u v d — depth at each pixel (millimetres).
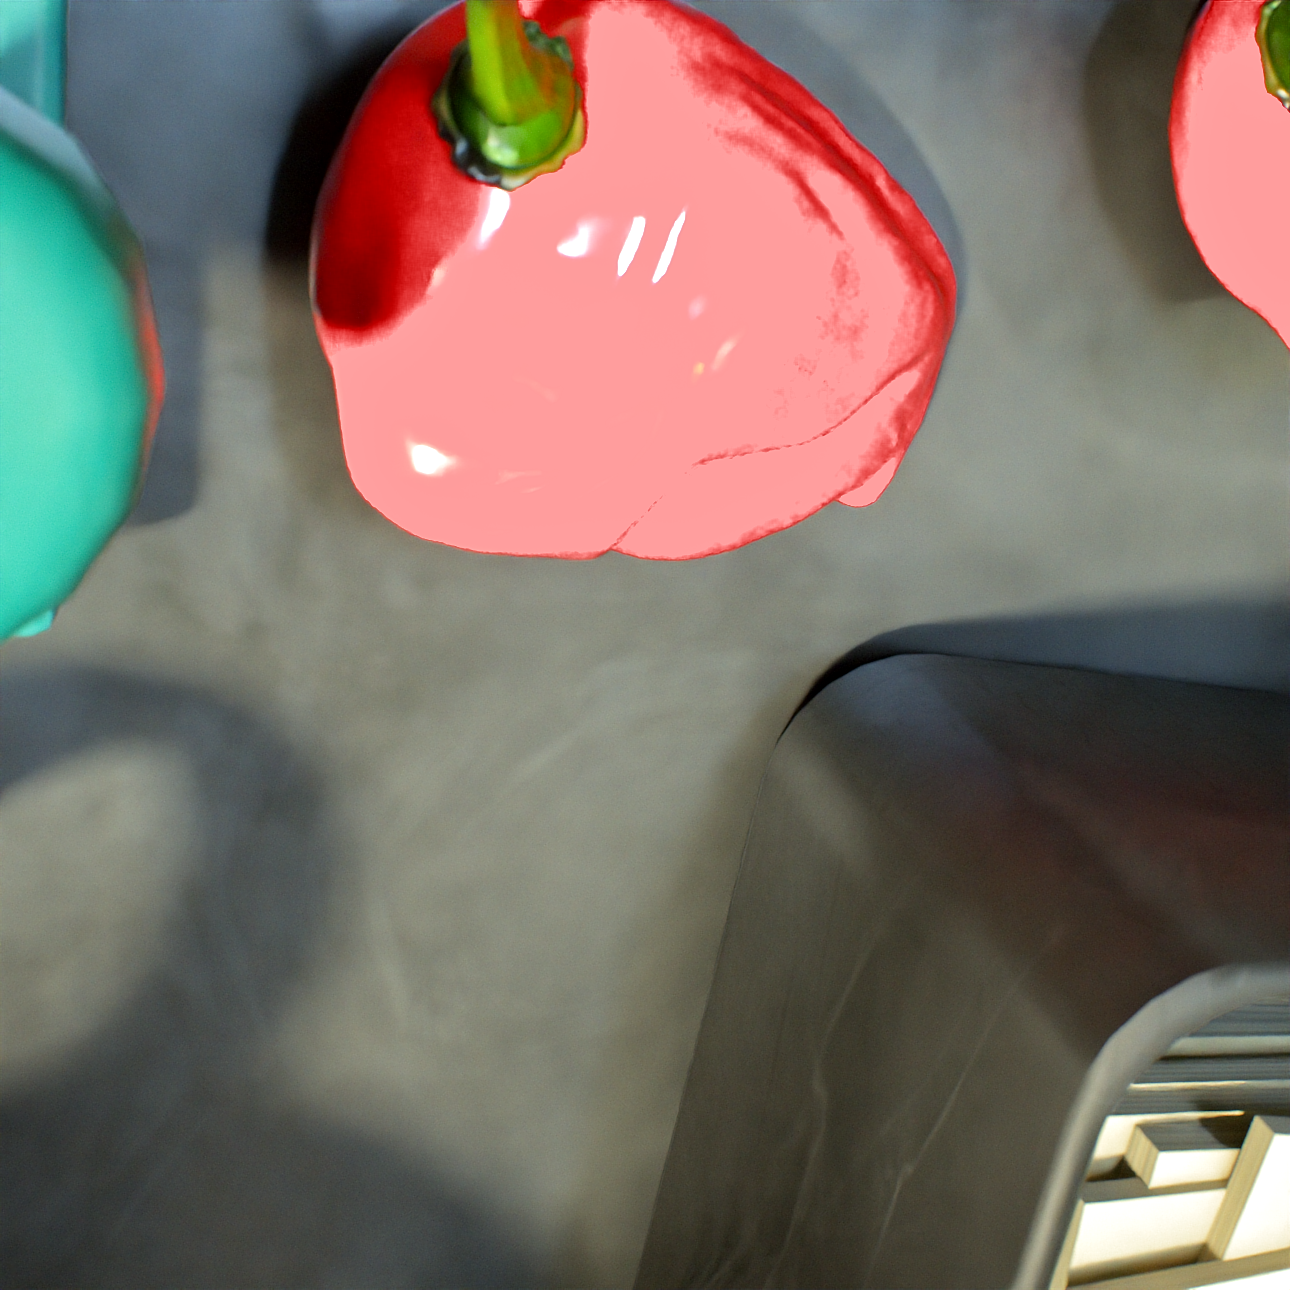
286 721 180
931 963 158
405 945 190
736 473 166
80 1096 186
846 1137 167
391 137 149
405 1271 201
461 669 183
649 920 196
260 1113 191
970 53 178
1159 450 195
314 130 166
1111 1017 140
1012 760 168
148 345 100
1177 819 162
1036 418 191
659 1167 205
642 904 195
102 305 96
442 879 189
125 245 100
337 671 180
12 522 97
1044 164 183
